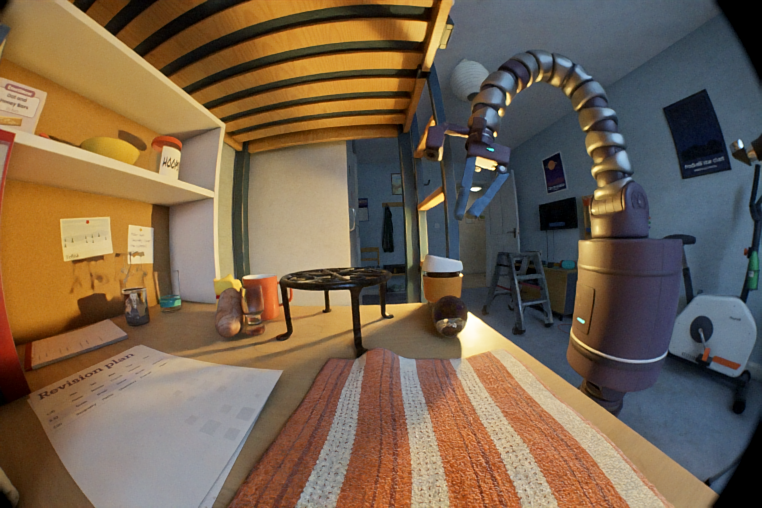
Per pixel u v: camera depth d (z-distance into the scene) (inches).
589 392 11.34
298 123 32.64
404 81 23.12
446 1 9.79
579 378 29.12
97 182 8.26
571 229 67.57
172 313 15.53
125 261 13.77
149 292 16.74
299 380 8.19
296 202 41.63
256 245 42.24
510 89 13.27
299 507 2.49
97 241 10.38
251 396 6.48
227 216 36.78
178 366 7.57
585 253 13.10
